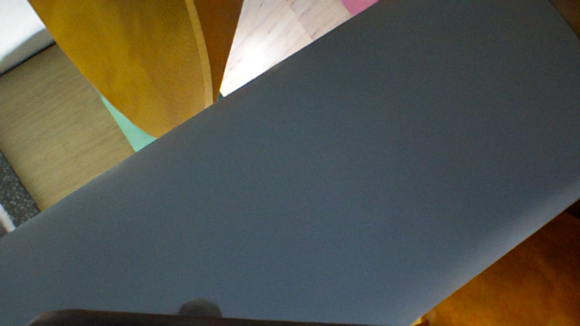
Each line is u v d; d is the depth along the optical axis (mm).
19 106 1702
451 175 329
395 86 331
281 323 58
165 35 599
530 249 412
